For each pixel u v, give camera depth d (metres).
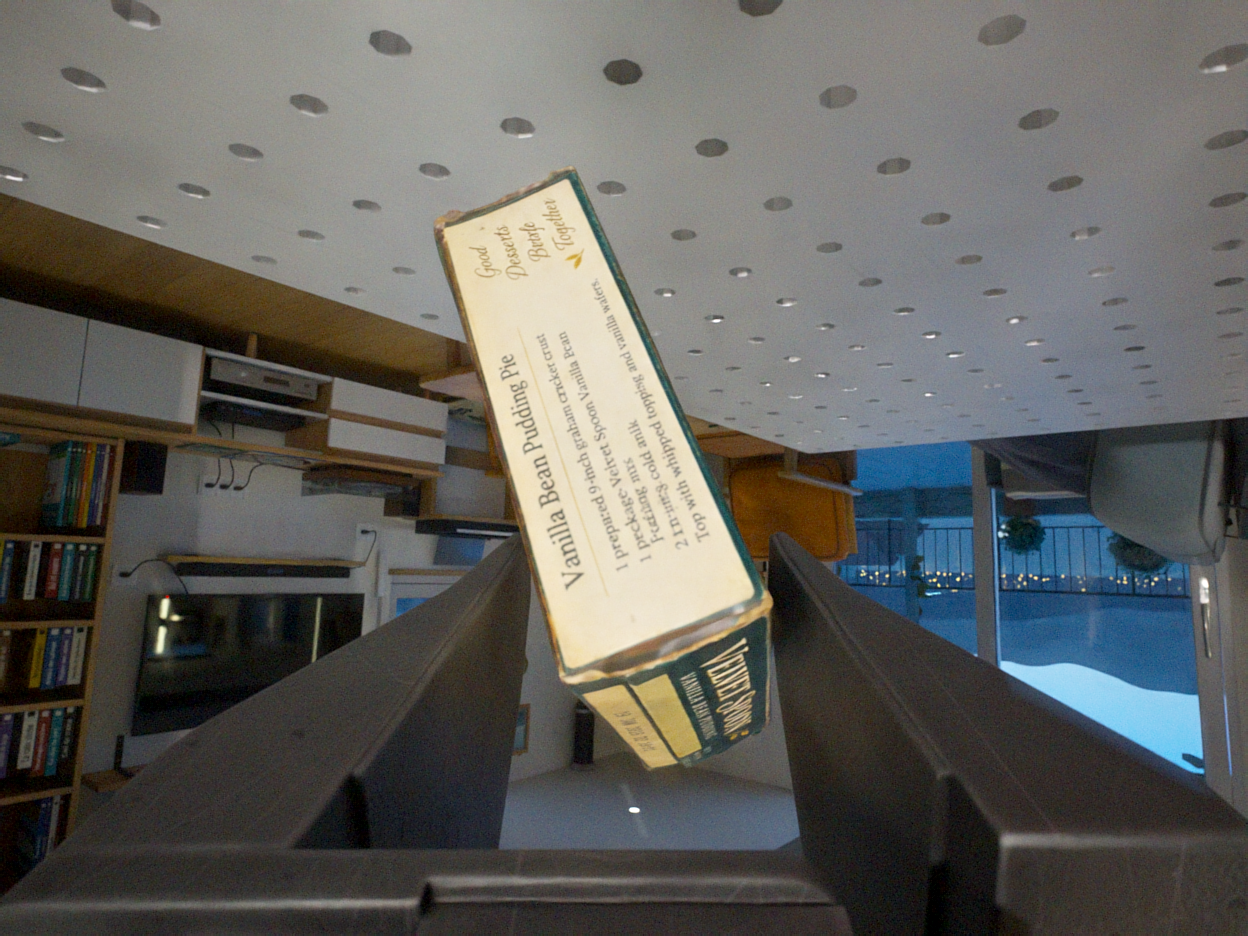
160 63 0.240
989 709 0.072
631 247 0.363
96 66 0.243
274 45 0.230
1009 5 0.205
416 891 0.050
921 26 0.214
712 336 0.496
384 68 0.238
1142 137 0.263
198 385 2.867
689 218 0.332
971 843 0.060
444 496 4.285
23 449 2.797
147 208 0.339
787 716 0.117
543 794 4.311
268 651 3.377
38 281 2.581
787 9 0.209
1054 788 0.061
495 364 0.136
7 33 0.229
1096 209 0.314
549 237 0.151
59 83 0.252
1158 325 0.451
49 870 0.053
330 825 0.060
